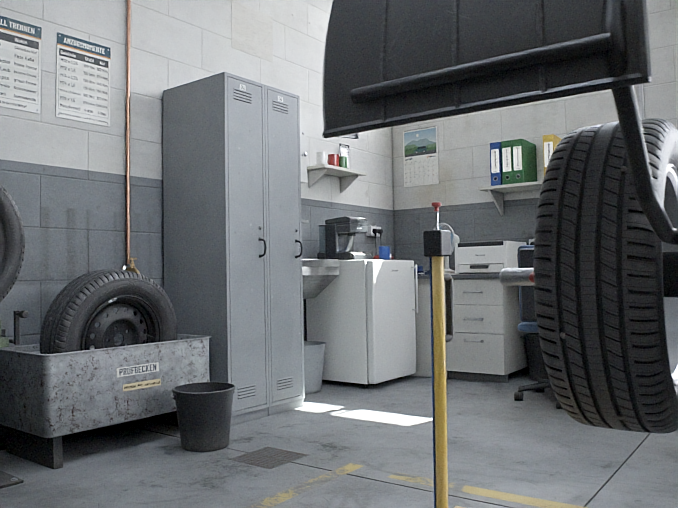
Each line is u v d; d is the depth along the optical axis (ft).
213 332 10.564
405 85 2.877
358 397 12.670
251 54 13.434
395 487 7.236
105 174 10.531
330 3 15.777
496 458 8.271
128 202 10.792
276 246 11.387
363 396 12.764
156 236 11.337
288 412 11.383
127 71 10.853
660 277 3.311
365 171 16.785
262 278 11.069
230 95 10.582
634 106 2.482
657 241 3.313
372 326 13.435
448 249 5.935
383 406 11.754
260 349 10.970
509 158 14.833
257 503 6.789
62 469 8.037
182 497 6.996
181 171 11.111
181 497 6.996
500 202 15.749
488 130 16.164
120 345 9.418
